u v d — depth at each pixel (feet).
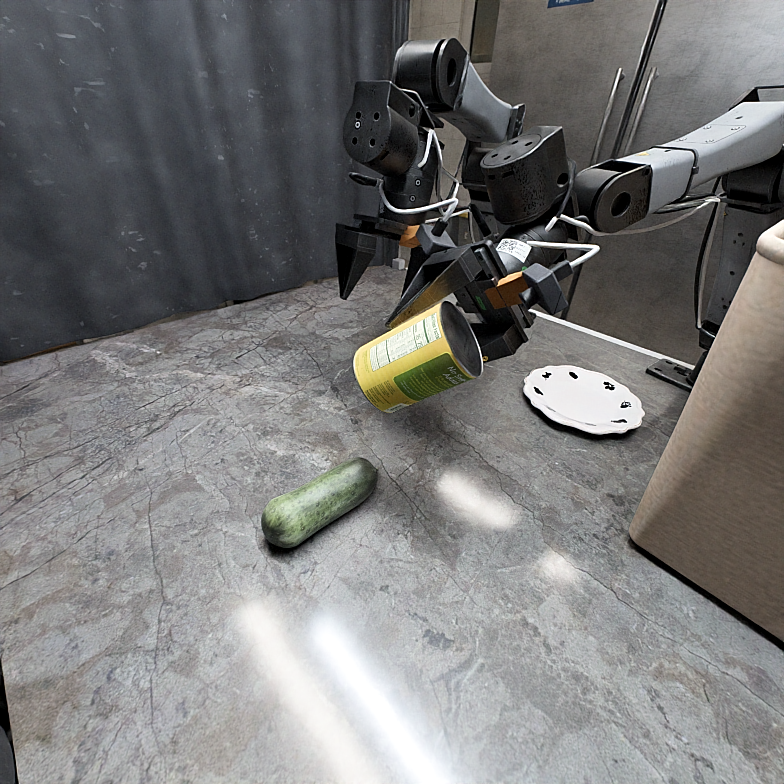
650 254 5.632
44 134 1.979
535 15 5.534
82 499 1.492
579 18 5.198
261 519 1.318
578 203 1.366
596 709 1.018
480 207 2.308
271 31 2.521
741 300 0.937
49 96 1.945
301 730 0.959
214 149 2.538
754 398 0.937
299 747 0.933
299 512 1.302
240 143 2.664
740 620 1.221
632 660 1.116
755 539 1.075
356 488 1.428
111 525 1.405
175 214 2.548
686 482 1.153
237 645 1.106
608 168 1.408
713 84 4.552
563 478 1.686
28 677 1.024
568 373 2.311
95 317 2.471
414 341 1.099
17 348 2.273
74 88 2.022
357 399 2.097
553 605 1.235
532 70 5.819
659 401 2.201
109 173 2.266
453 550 1.380
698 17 4.438
